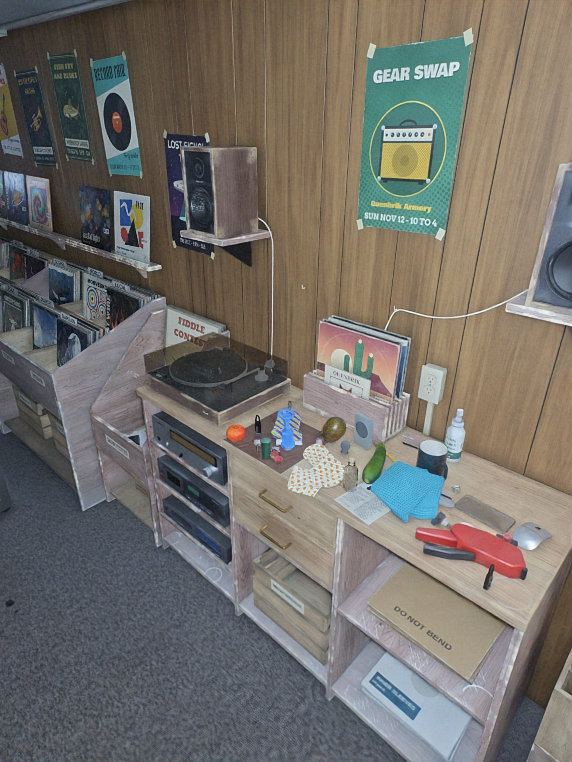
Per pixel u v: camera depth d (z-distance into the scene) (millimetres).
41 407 2882
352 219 1585
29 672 1805
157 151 2153
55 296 3030
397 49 1321
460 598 1524
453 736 1536
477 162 1274
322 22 1442
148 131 2151
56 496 2642
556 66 1104
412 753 1522
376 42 1354
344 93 1464
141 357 2461
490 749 1340
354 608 1512
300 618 1759
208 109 1863
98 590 2113
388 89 1370
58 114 2614
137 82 2093
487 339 1408
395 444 1603
